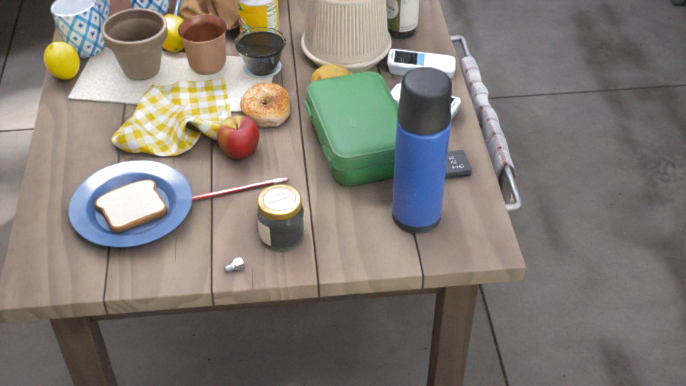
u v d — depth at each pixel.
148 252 1.357
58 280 1.318
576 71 2.899
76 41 1.666
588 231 2.396
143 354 2.121
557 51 2.977
